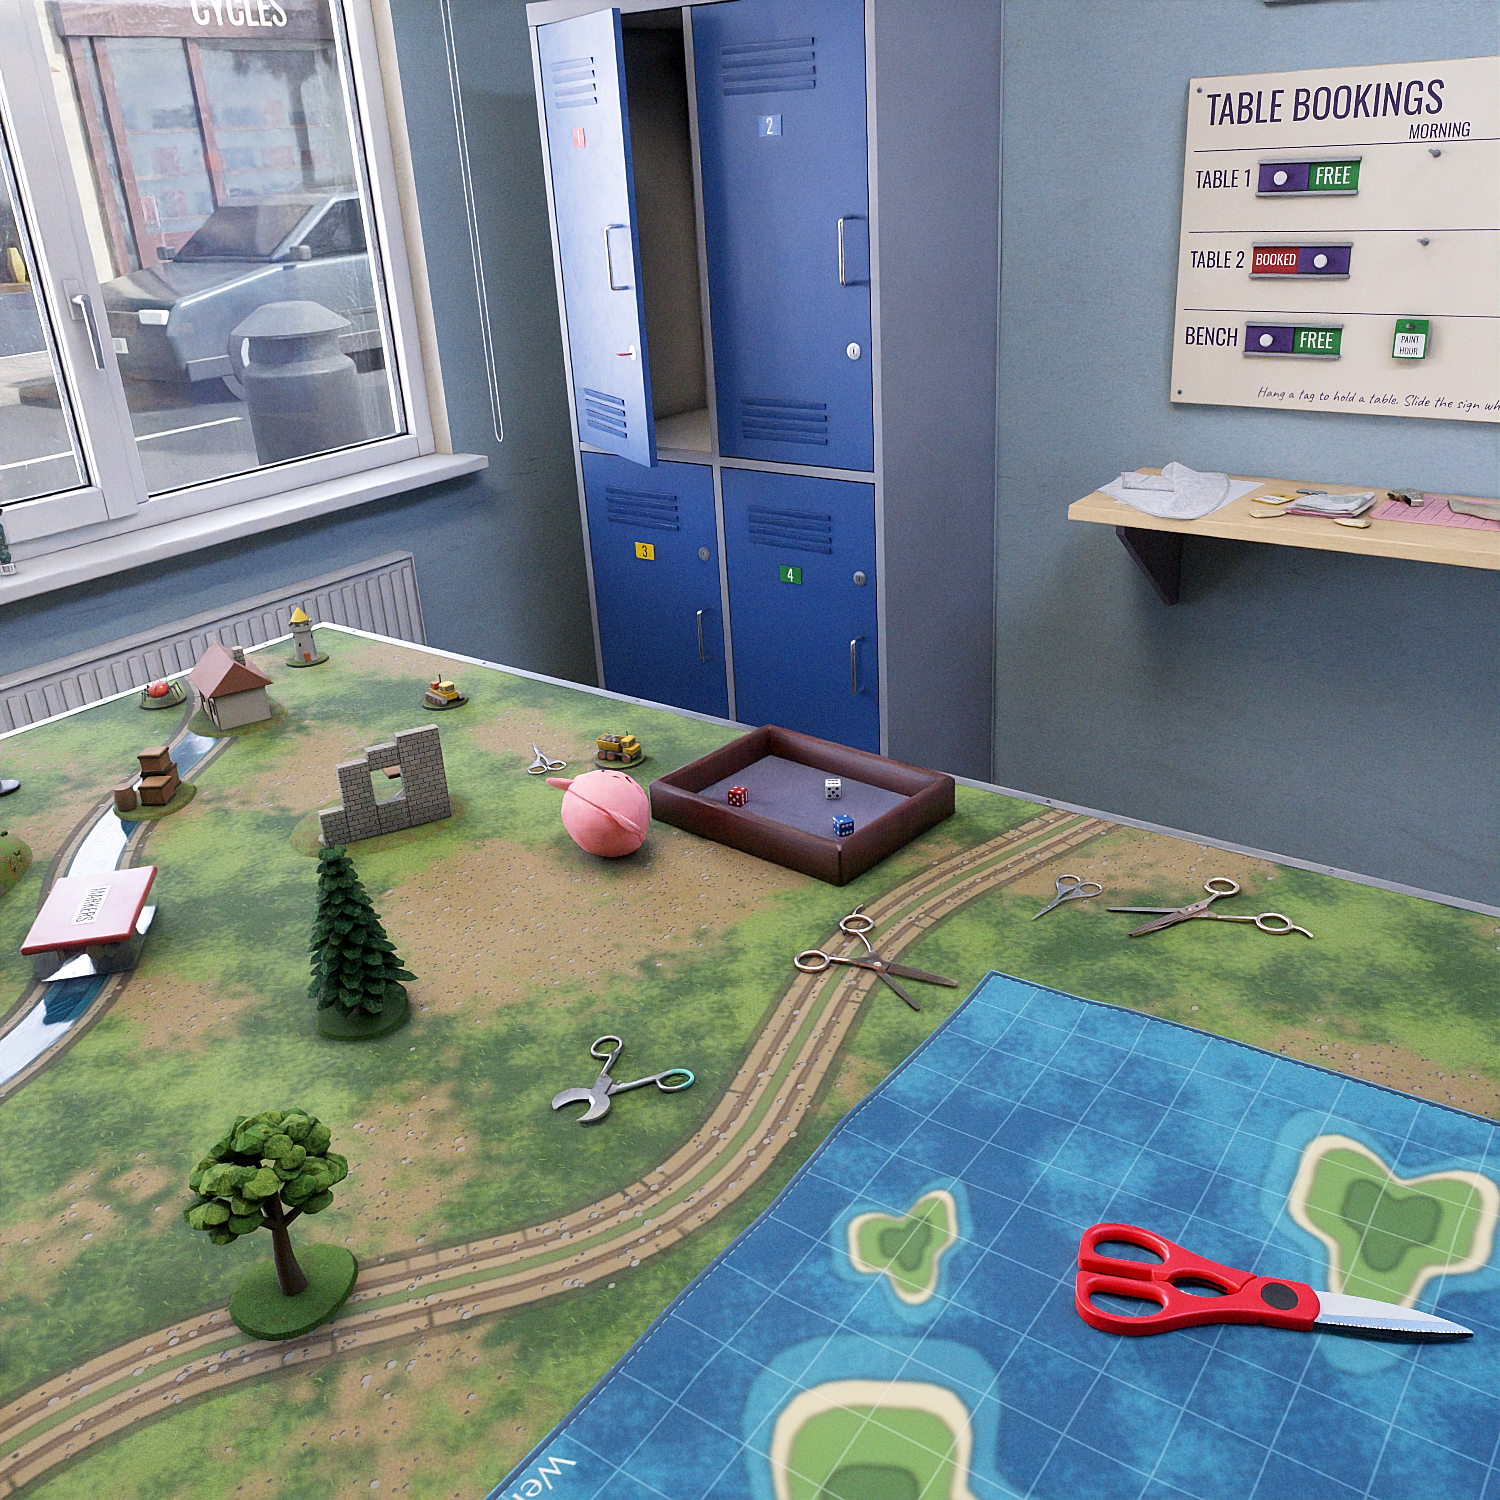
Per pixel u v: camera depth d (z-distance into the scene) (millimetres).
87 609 2629
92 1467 760
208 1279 883
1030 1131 965
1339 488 2520
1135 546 2580
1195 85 2447
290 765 1629
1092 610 2948
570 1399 783
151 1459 762
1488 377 2330
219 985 1200
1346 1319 793
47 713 2559
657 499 2971
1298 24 2338
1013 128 2692
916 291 2569
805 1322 822
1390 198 2325
